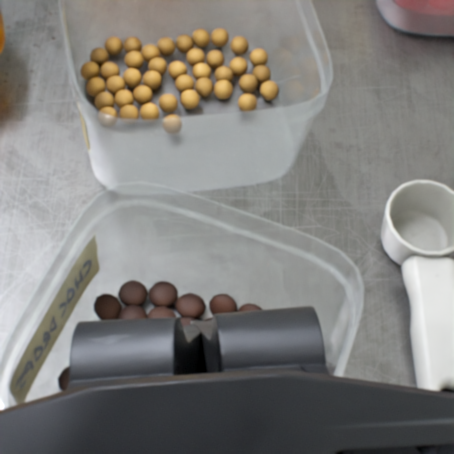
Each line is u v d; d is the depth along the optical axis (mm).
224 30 547
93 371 194
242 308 446
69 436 155
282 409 155
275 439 155
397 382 446
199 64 531
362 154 520
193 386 154
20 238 472
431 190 479
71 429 155
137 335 197
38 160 499
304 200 500
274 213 493
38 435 155
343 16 578
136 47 536
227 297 447
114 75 525
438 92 550
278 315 199
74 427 154
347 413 155
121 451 155
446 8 563
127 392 154
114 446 155
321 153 518
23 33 547
